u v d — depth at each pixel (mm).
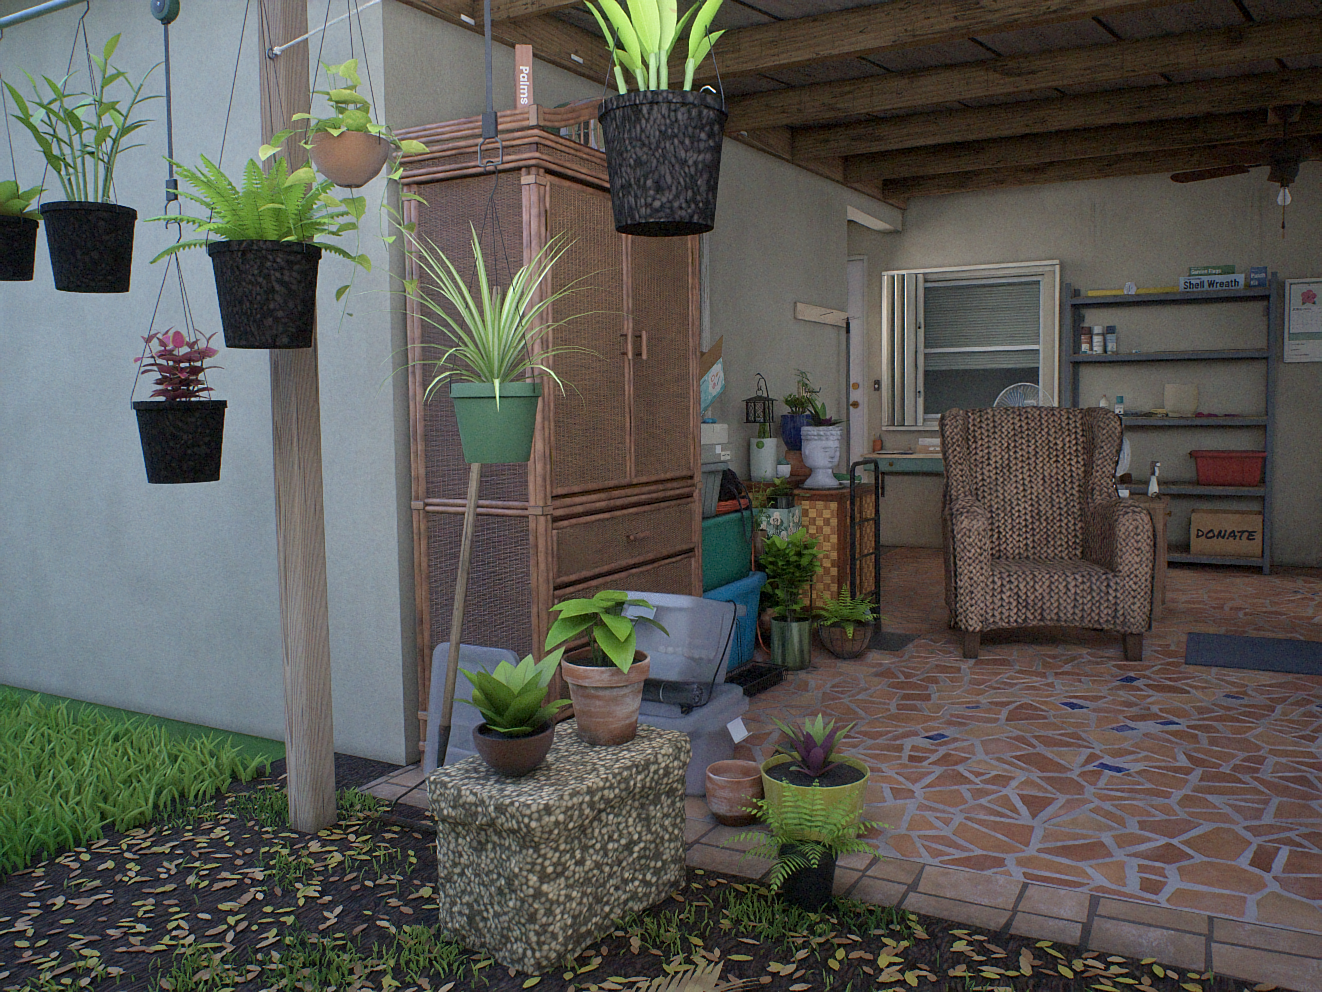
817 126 5709
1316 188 6547
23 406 4038
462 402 2035
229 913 2290
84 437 3869
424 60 3233
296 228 2387
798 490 5148
